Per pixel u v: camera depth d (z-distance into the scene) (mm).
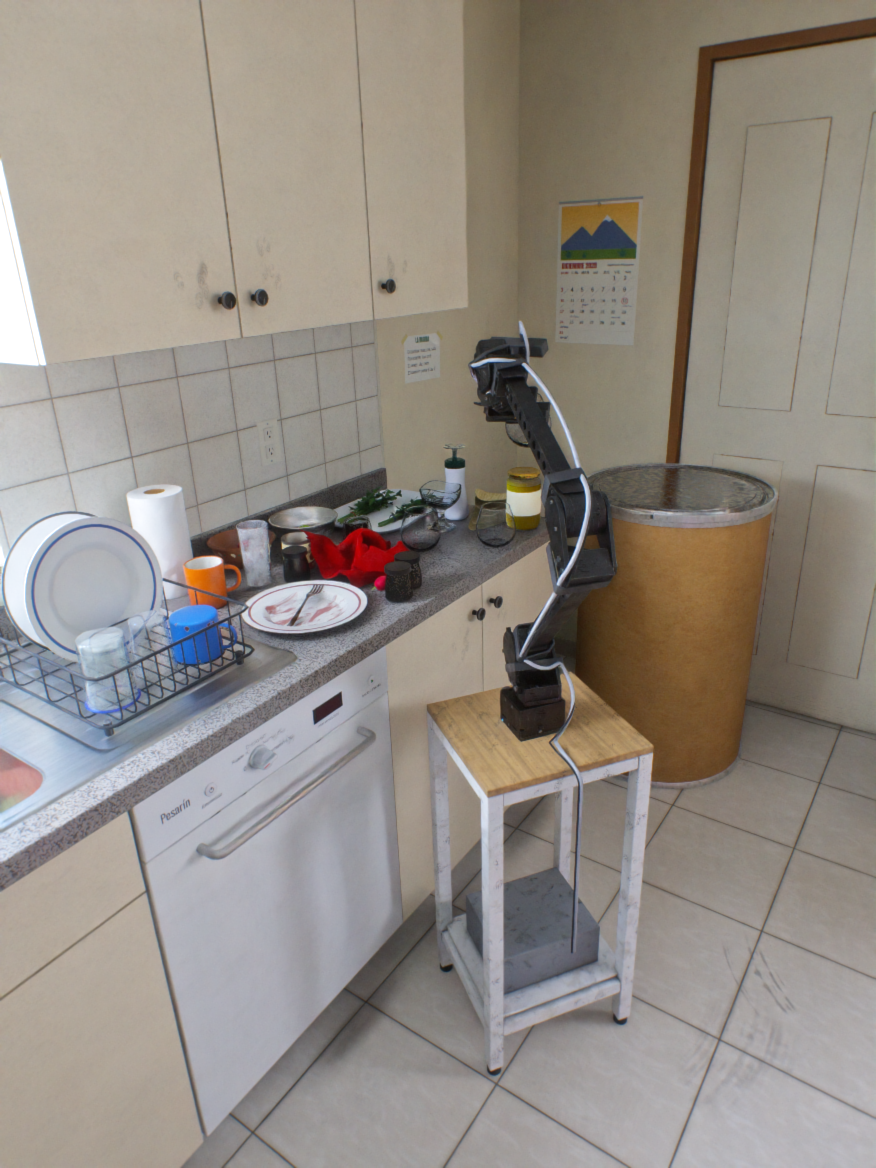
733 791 2460
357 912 1701
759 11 2192
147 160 1257
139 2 1196
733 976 1842
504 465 3059
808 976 1835
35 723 1263
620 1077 1628
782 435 2550
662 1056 1667
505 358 1406
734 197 2399
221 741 1243
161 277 1318
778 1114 1549
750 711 2874
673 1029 1723
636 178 2523
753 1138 1509
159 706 1305
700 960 1886
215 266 1401
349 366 2217
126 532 1400
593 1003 1789
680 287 2552
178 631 1351
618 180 2556
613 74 2459
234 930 1383
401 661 1658
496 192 2650
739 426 2618
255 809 1365
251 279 1472
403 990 1837
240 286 1455
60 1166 1173
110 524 1375
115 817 1103
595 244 2665
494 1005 1557
